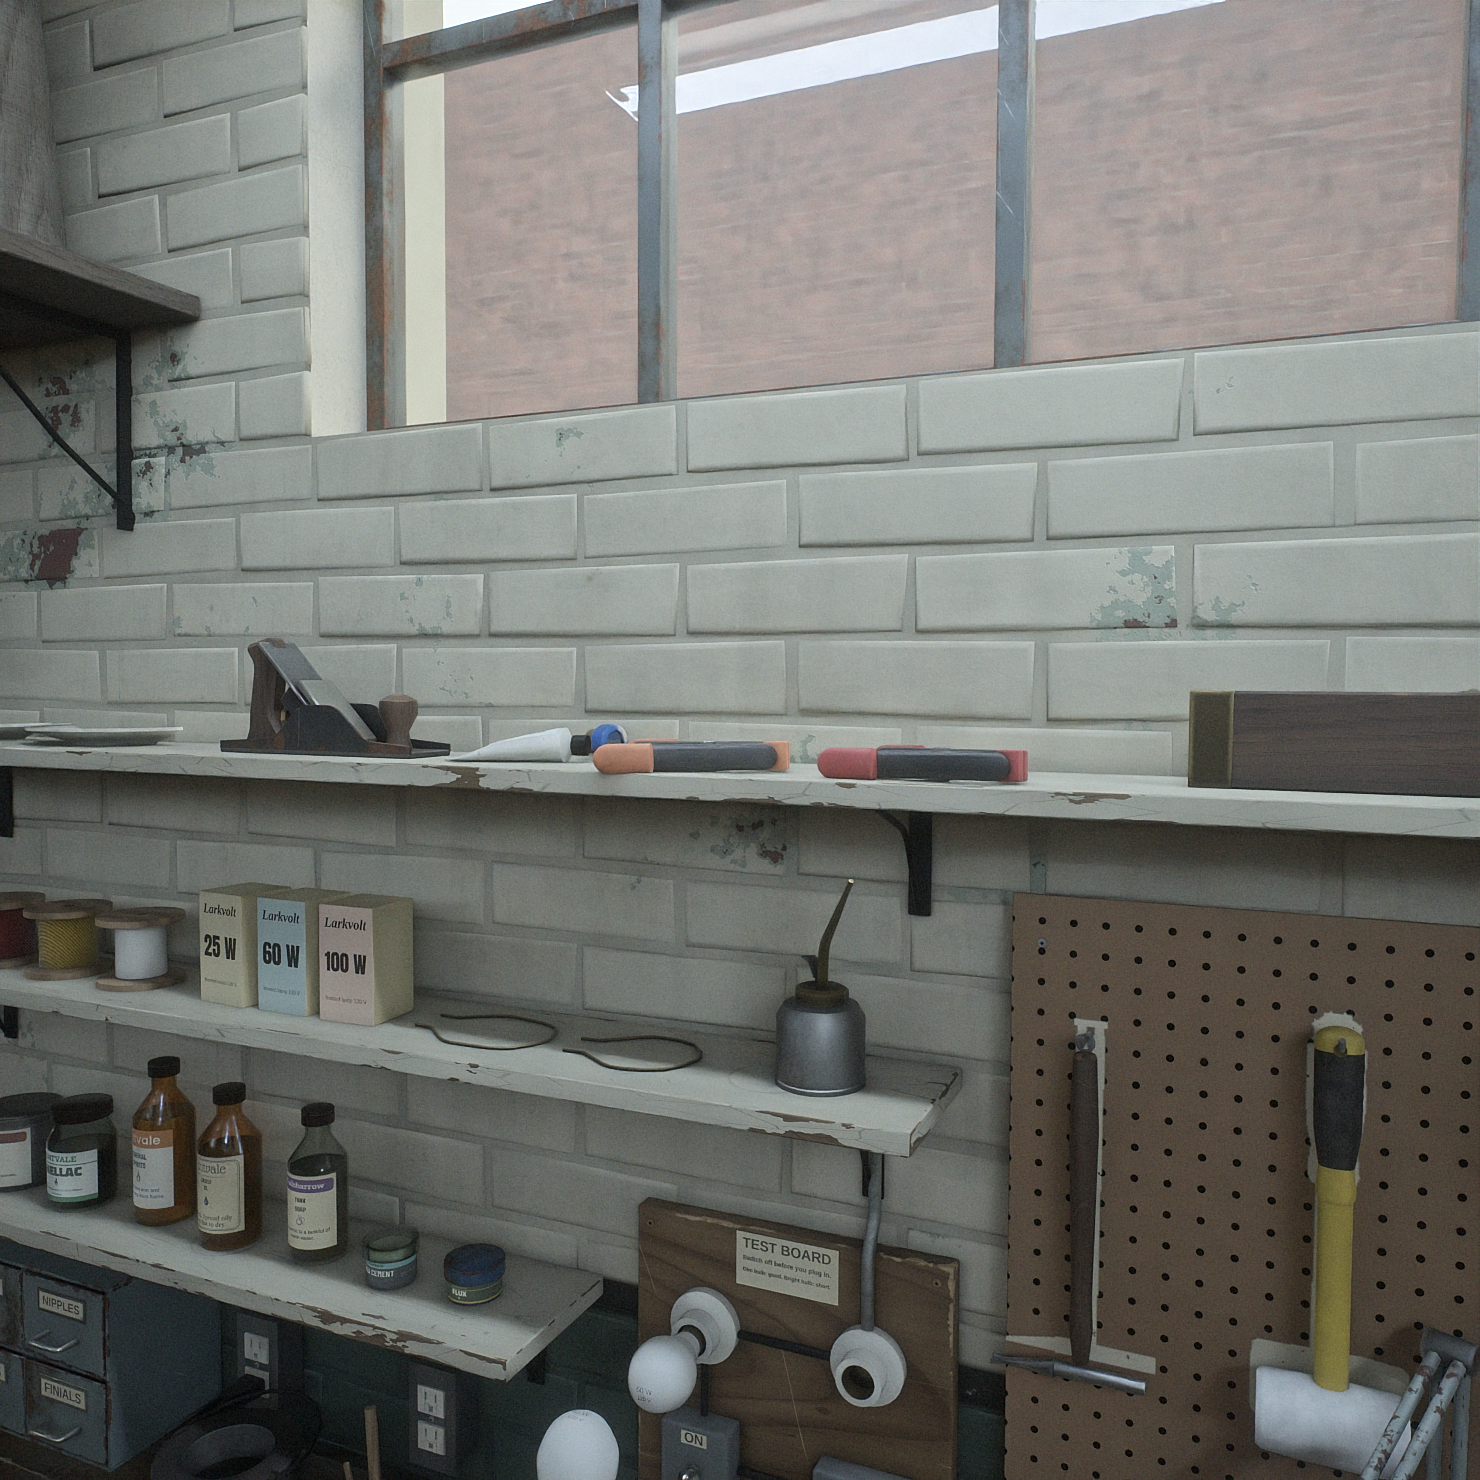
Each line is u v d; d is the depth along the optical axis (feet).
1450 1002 2.873
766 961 3.688
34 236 4.081
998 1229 3.420
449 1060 3.482
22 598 4.972
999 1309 3.429
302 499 4.356
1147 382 3.173
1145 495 3.187
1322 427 3.017
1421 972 2.895
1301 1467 3.046
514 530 3.984
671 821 3.792
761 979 3.686
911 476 3.437
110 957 4.718
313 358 4.362
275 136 4.329
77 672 4.859
